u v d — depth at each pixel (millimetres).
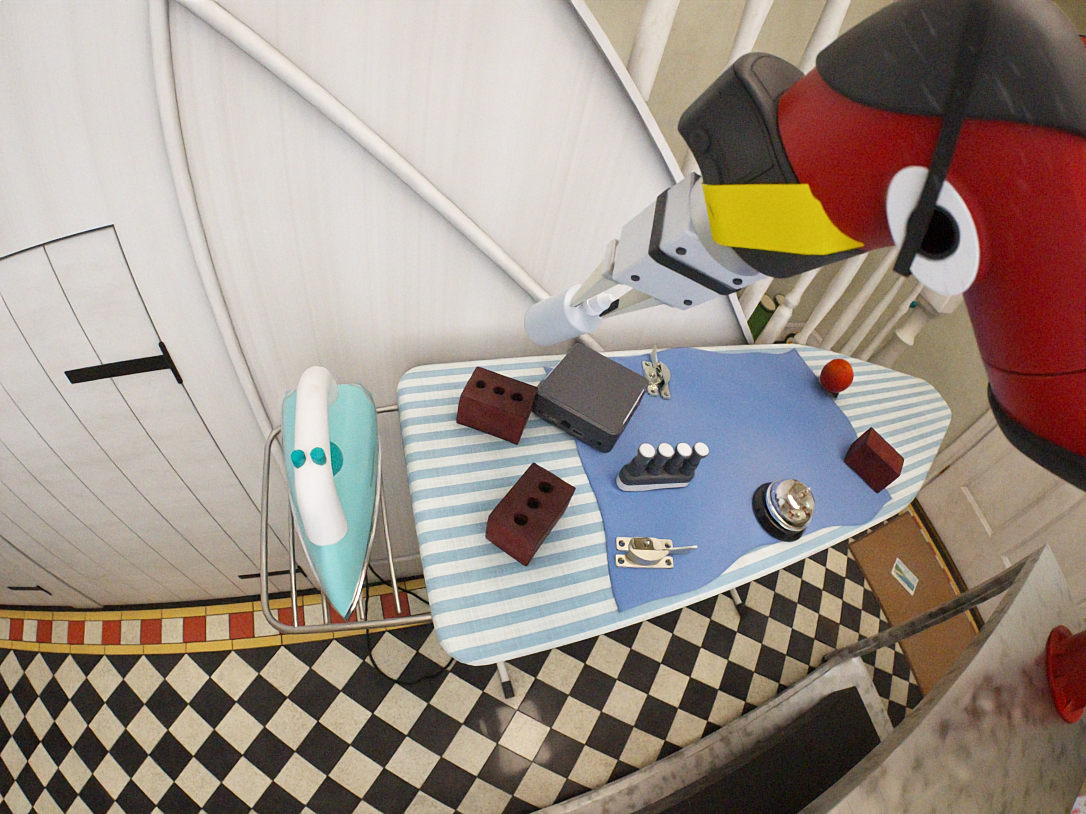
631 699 1128
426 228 454
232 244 386
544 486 445
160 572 845
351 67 301
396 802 850
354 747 915
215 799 717
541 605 410
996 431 1422
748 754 903
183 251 367
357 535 390
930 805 310
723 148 180
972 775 330
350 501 388
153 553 775
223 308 430
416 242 463
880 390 772
